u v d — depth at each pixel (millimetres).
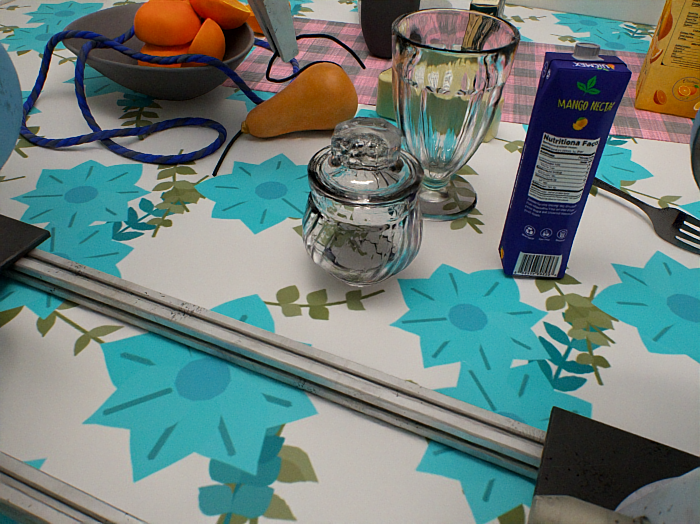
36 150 580
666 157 610
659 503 235
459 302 437
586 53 375
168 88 614
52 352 388
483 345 405
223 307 425
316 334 408
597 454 314
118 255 464
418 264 468
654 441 321
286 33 534
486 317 426
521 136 635
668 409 370
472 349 402
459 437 339
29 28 825
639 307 439
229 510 311
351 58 782
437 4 907
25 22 841
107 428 346
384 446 343
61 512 288
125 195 527
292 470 330
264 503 315
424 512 314
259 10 524
